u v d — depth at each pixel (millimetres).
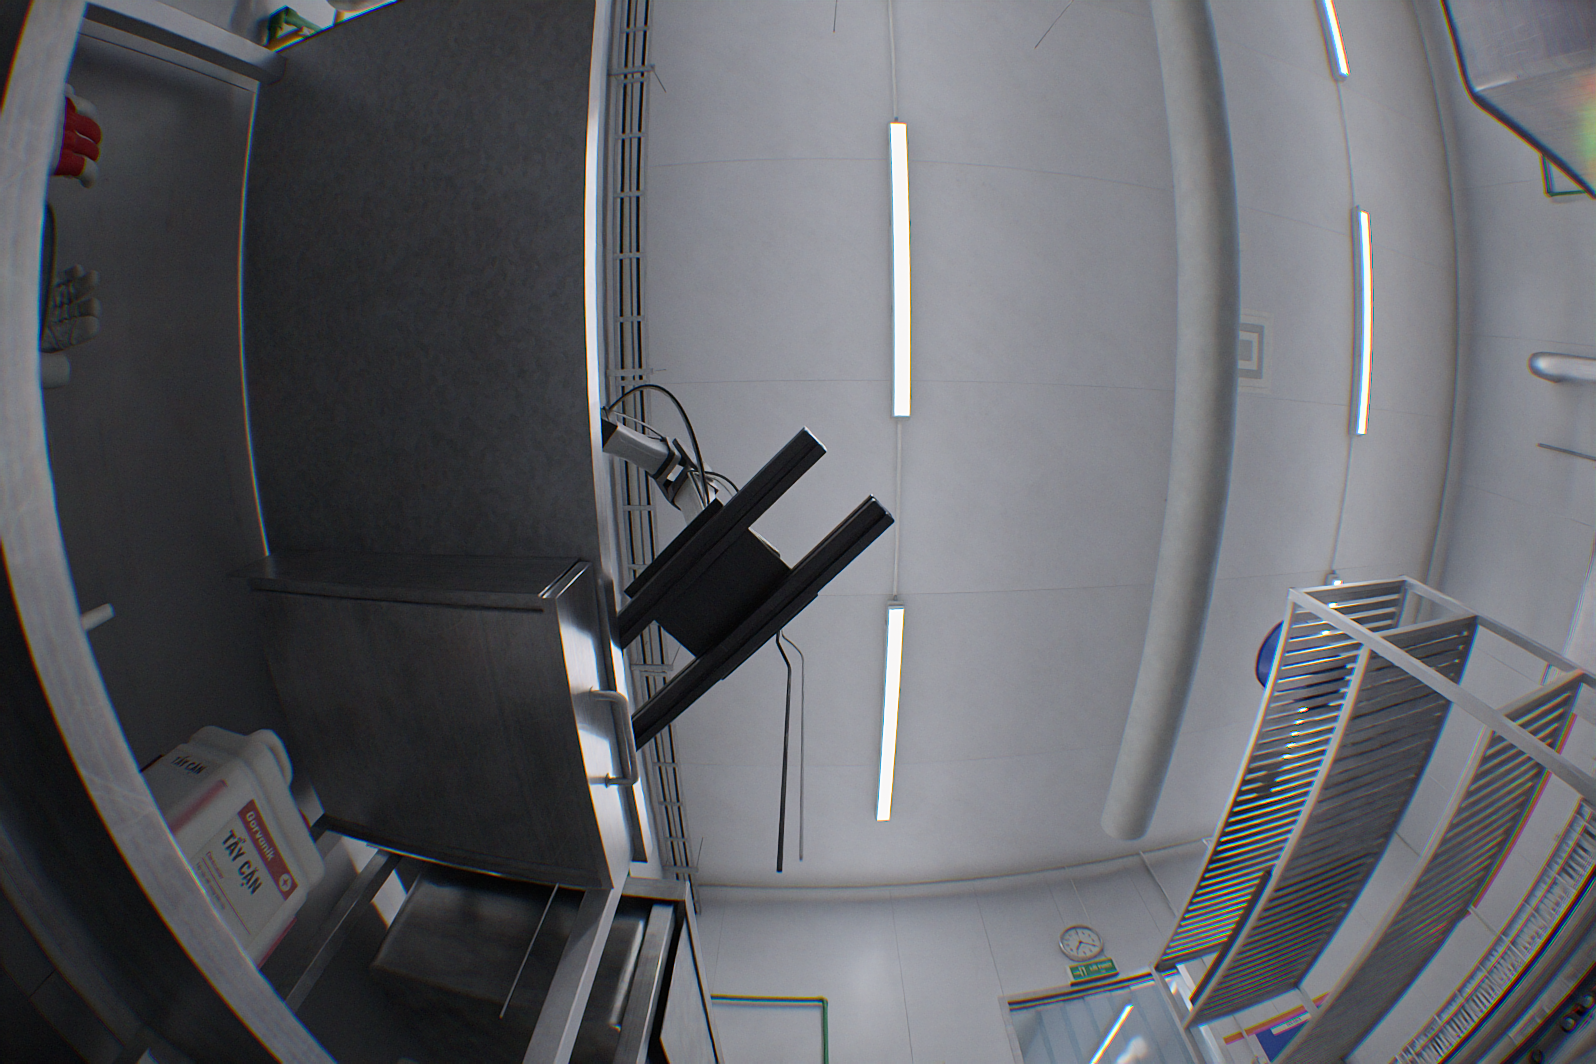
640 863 3040
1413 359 2960
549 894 926
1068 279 2968
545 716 699
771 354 3090
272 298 696
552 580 692
